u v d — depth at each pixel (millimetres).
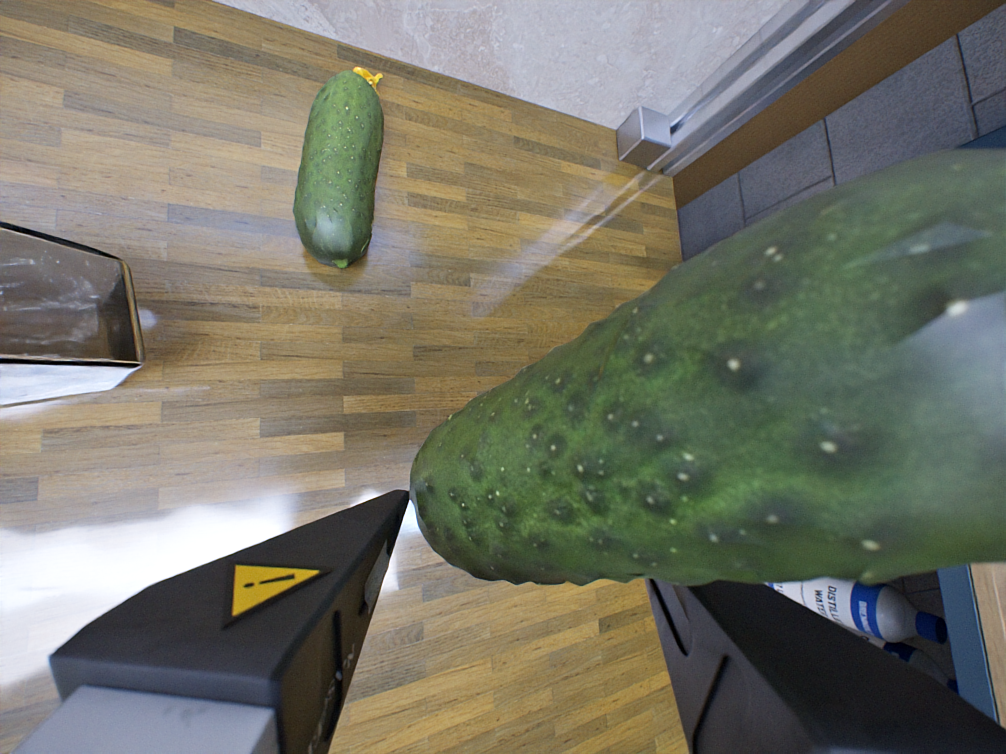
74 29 228
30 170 212
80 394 209
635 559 52
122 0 239
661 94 362
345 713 241
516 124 351
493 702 279
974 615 433
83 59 228
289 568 61
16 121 212
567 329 347
